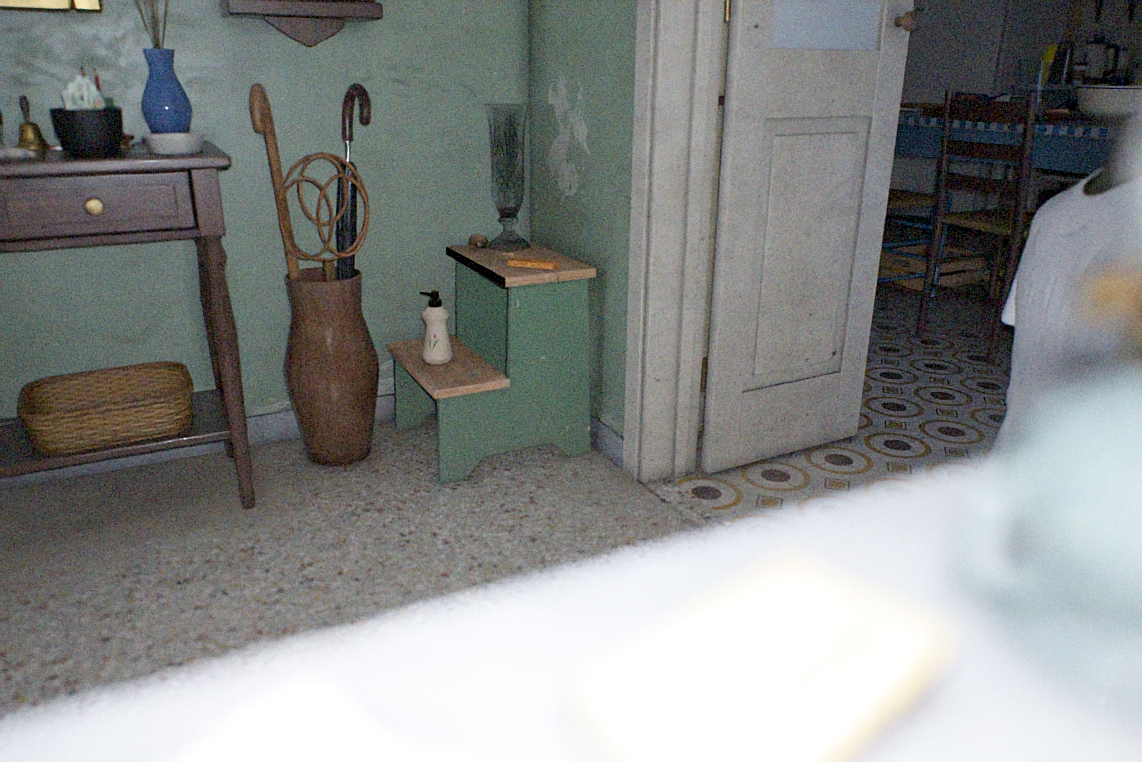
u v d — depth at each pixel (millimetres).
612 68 1852
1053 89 4592
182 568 1655
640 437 1983
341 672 291
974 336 3141
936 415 2415
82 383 1899
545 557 1700
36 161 1484
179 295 2010
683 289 1878
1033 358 1573
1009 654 302
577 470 2070
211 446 2144
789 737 235
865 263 2079
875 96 1932
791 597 298
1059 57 4615
